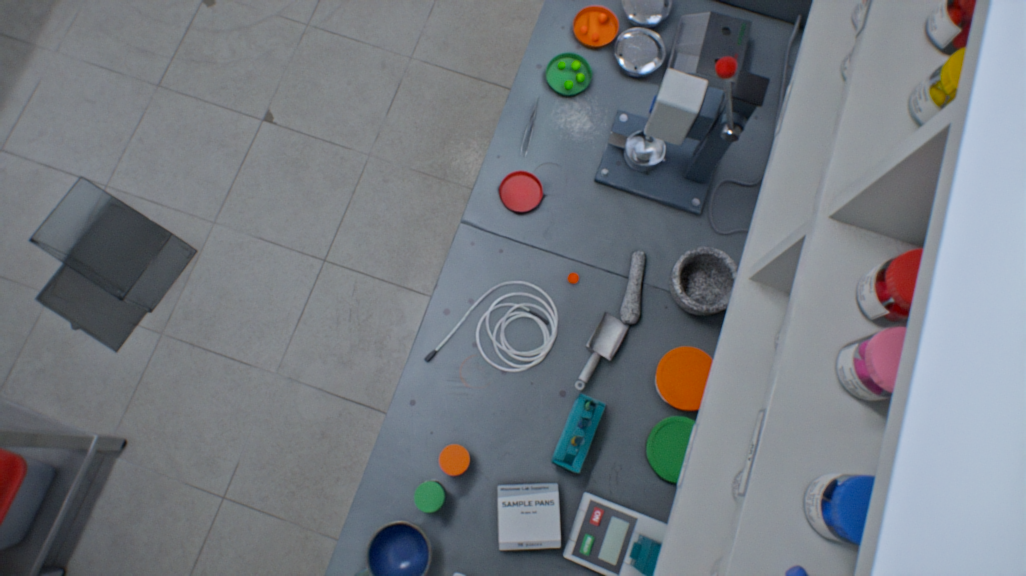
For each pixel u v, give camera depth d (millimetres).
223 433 2258
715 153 1360
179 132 2504
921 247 690
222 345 2325
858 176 707
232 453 2244
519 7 2641
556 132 1542
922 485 404
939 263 435
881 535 397
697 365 1349
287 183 2463
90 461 2065
